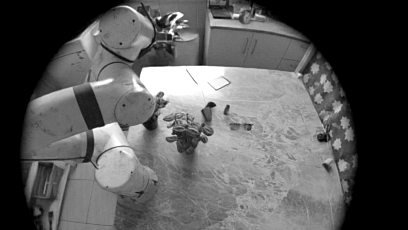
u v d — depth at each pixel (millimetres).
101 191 1474
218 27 1132
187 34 1446
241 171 790
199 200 735
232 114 935
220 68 1108
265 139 864
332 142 838
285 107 960
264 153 829
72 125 261
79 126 272
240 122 911
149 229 684
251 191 749
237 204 725
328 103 844
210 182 769
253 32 1176
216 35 1220
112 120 311
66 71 1367
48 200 1302
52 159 409
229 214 708
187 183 768
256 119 920
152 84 1044
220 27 1131
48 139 248
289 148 840
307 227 670
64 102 240
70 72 1388
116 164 511
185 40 1397
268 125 902
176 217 705
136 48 345
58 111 236
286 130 888
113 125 623
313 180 764
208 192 750
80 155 493
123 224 692
